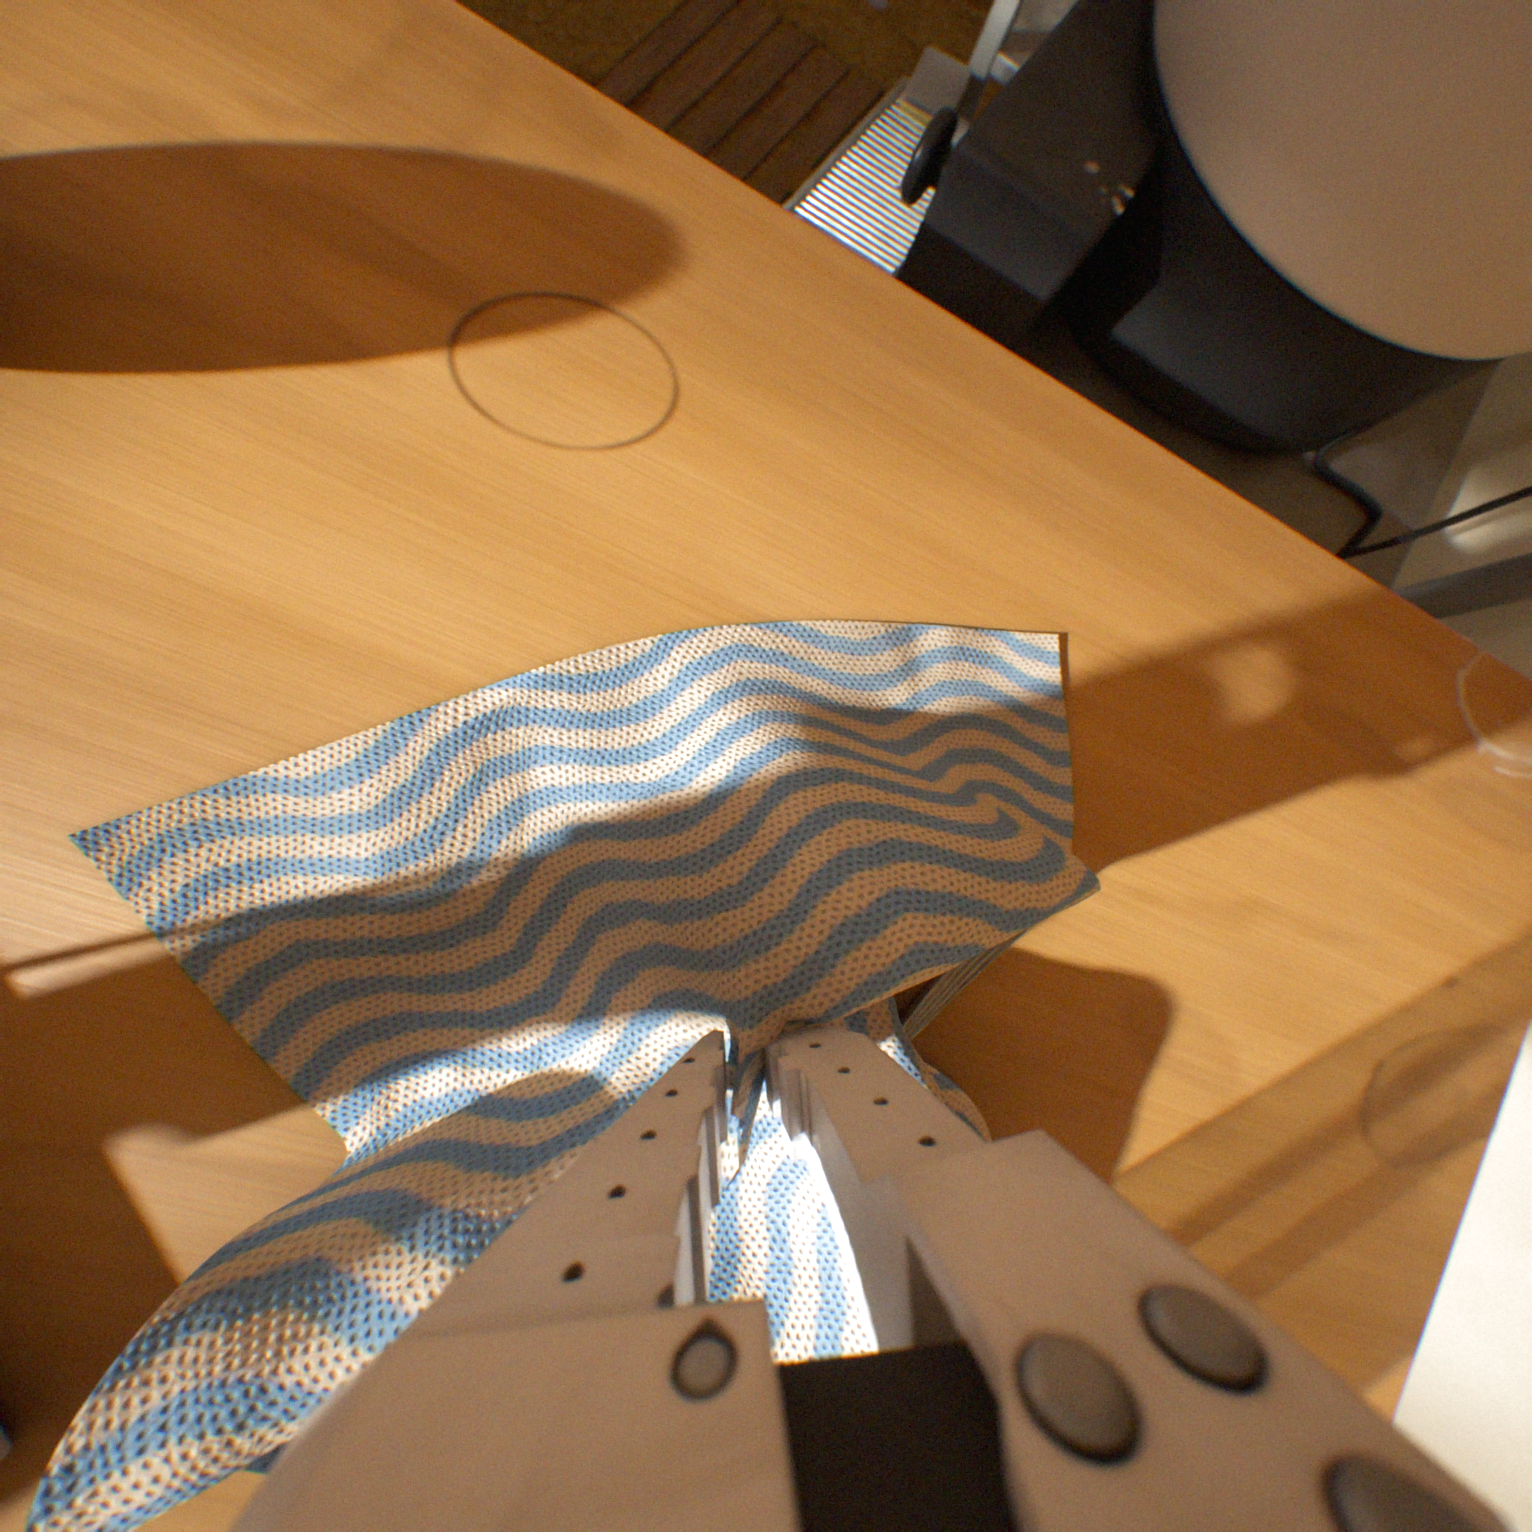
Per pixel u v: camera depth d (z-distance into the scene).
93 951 0.109
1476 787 0.204
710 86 1.074
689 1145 0.066
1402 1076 0.186
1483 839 0.203
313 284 0.126
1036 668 0.162
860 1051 0.088
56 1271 0.104
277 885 0.115
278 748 0.118
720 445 0.145
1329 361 0.289
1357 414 0.330
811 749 0.127
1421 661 0.202
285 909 0.115
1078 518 0.171
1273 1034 0.175
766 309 0.151
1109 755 0.167
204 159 0.122
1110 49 0.251
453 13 0.137
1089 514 0.172
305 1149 0.115
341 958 0.117
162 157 0.120
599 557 0.136
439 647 0.127
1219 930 0.173
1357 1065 0.182
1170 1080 0.165
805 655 0.146
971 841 0.112
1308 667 0.189
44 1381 0.103
